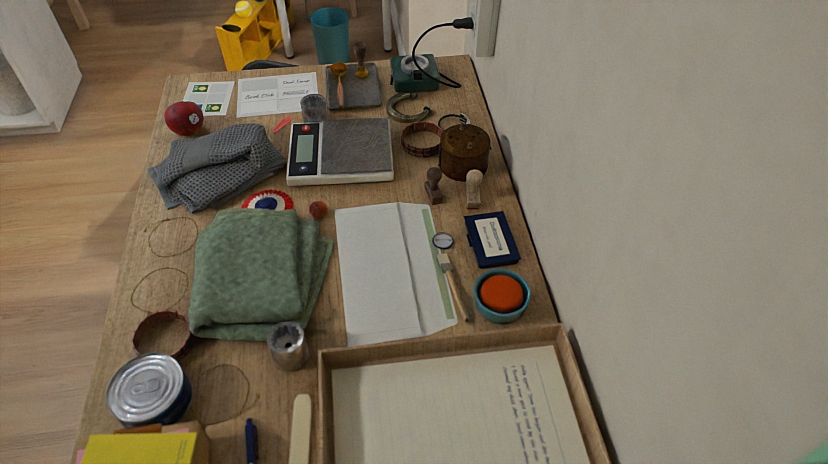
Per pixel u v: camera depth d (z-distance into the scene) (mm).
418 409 688
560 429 673
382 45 2755
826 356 326
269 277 785
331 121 1004
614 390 625
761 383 384
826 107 310
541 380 713
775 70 344
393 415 683
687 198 450
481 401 695
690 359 468
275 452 664
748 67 367
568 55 665
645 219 520
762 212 367
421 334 762
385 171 933
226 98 1087
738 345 404
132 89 2523
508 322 769
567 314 753
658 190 493
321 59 2555
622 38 531
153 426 626
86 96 2490
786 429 364
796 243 341
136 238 868
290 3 2804
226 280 775
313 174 927
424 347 728
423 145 1005
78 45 2743
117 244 1964
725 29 386
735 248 397
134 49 2723
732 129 389
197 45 2748
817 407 336
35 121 2262
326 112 1021
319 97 1020
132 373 687
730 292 407
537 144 810
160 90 2520
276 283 780
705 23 407
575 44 642
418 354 739
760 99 359
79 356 1692
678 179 460
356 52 1085
